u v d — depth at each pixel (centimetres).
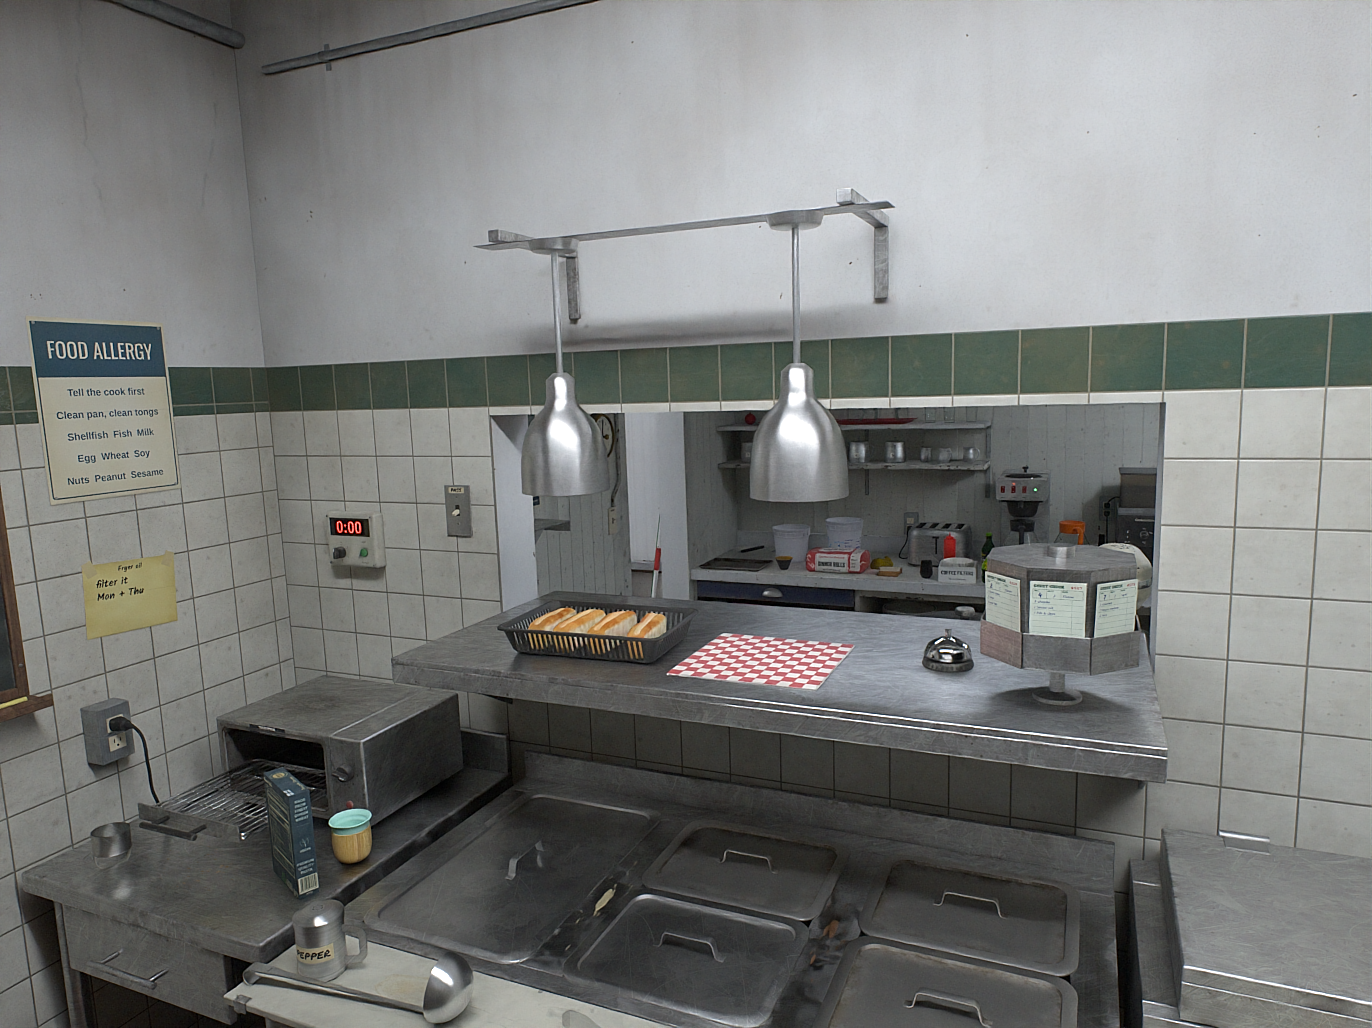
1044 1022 122.0
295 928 134.3
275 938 147.7
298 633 229.9
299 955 134.8
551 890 158.0
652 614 173.7
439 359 200.2
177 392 200.4
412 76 192.5
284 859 161.3
